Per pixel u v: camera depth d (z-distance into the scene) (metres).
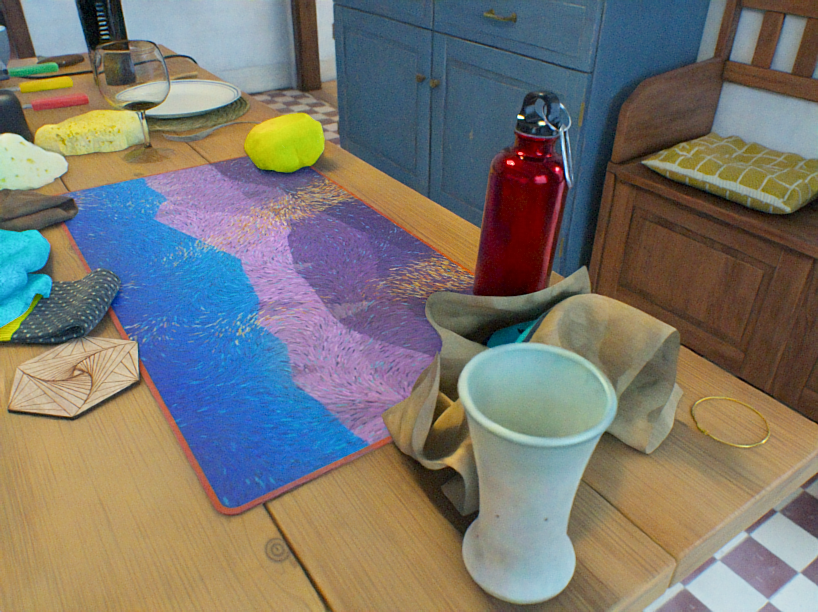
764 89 1.687
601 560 0.361
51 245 0.666
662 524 0.381
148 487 0.402
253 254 0.647
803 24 1.588
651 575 0.353
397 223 0.708
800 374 1.448
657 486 0.405
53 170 0.806
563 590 0.345
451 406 0.406
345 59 2.577
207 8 3.571
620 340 0.404
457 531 0.376
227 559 0.360
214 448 0.427
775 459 0.425
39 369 0.492
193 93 1.097
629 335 0.400
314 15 3.748
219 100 1.062
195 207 0.739
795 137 1.682
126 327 0.541
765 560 1.235
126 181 0.801
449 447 0.378
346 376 0.489
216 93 1.091
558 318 0.410
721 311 1.569
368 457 0.424
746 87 1.747
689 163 1.527
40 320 0.534
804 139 1.665
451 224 0.712
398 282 0.604
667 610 1.148
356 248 0.659
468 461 0.324
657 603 1.160
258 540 0.370
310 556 0.362
